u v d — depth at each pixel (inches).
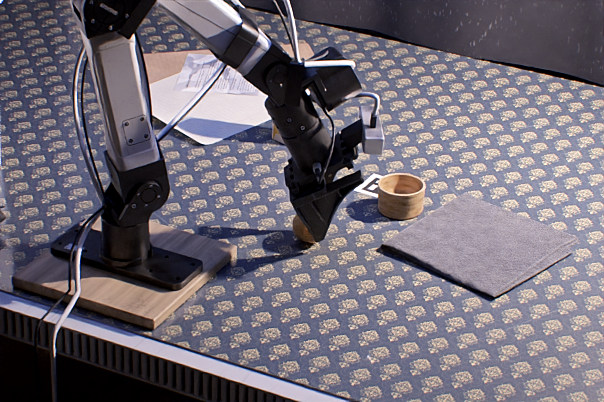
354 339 87.52
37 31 119.88
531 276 92.82
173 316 88.99
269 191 100.74
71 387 116.86
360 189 101.18
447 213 98.28
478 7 115.98
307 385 84.03
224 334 87.65
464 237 96.02
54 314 89.12
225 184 101.36
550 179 102.79
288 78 89.00
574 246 96.05
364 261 94.15
